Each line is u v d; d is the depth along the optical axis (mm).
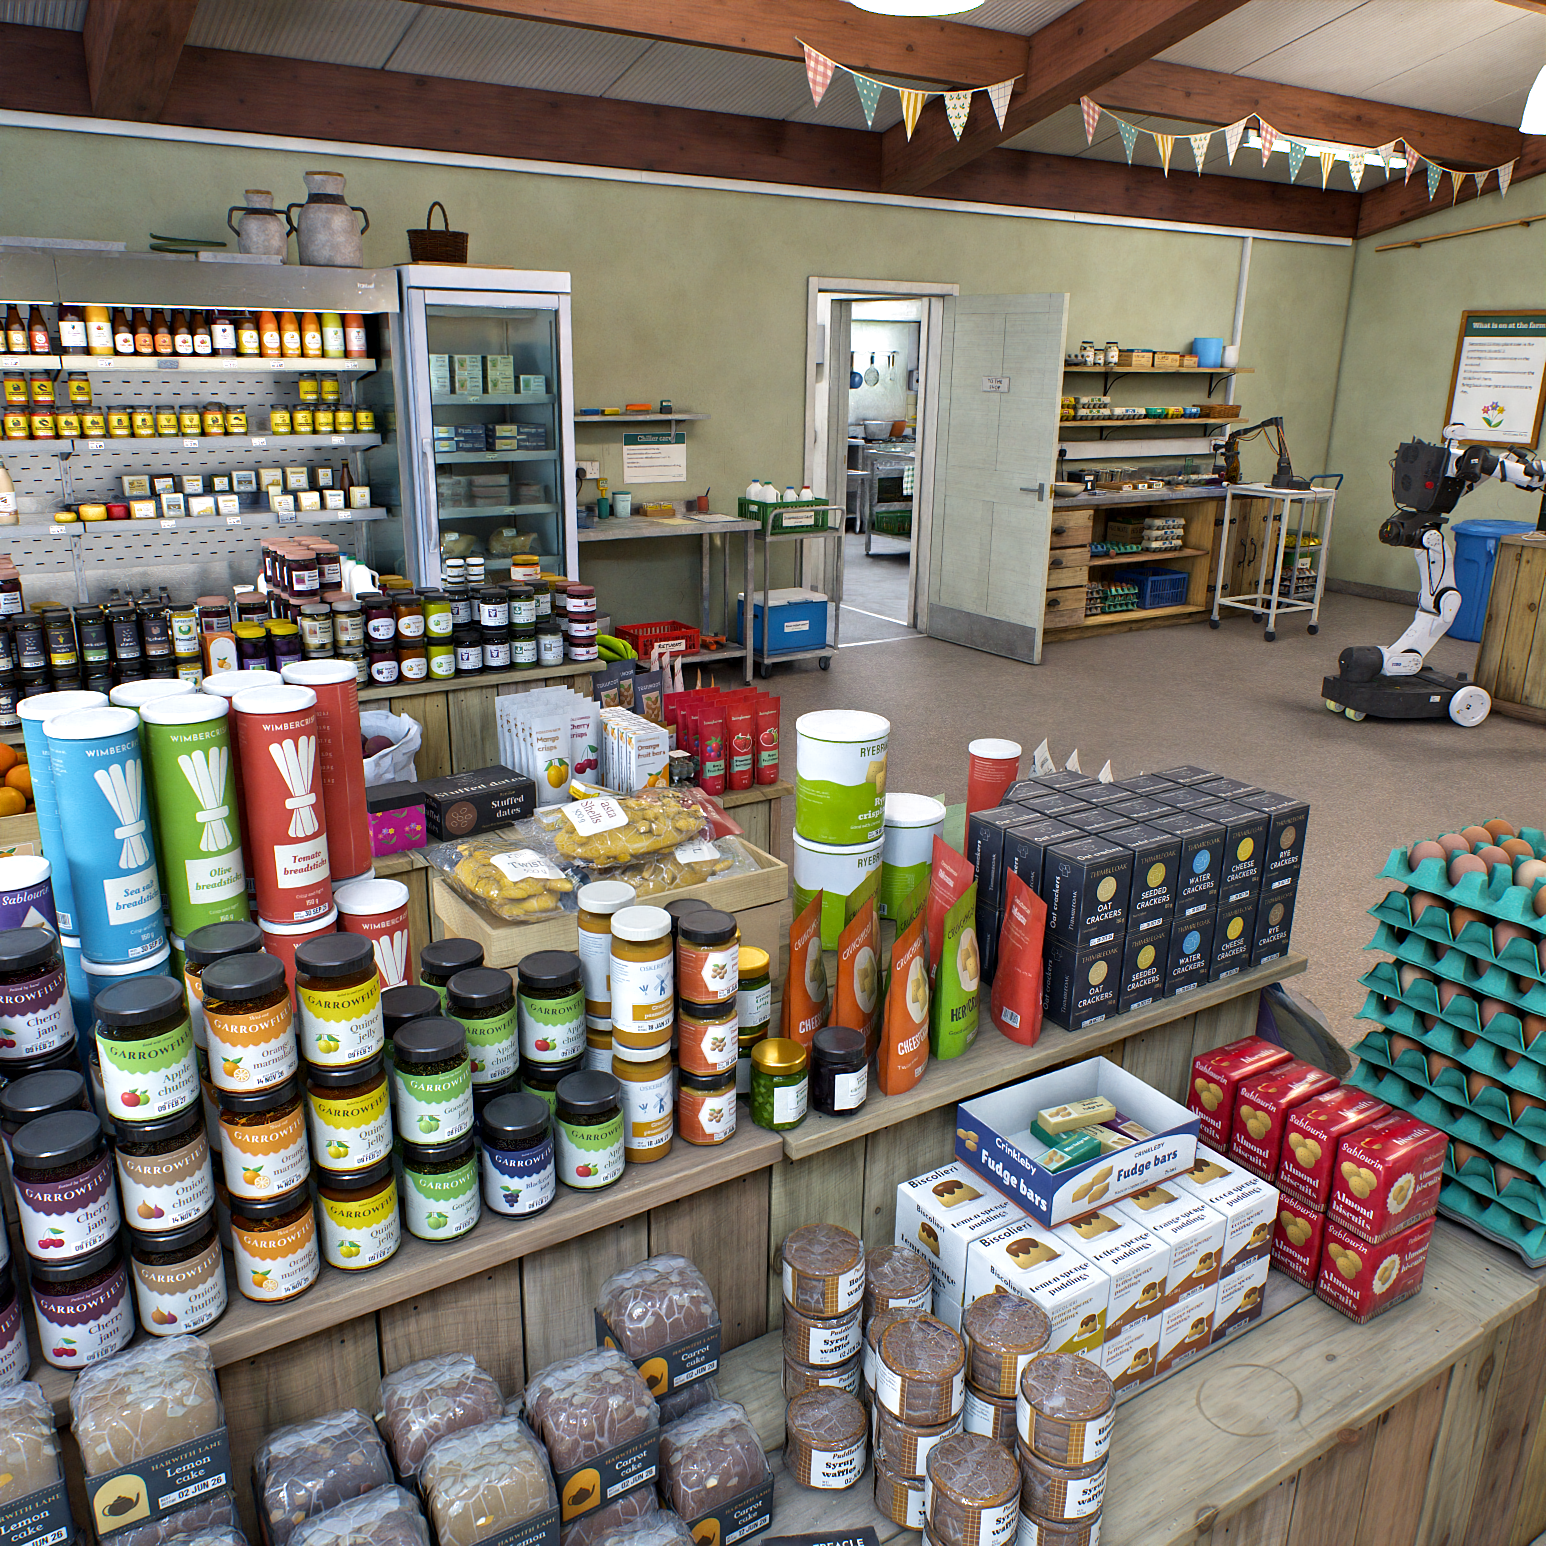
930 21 5952
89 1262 1081
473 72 5931
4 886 1205
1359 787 5649
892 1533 1295
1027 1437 1223
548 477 5840
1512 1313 1658
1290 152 7424
